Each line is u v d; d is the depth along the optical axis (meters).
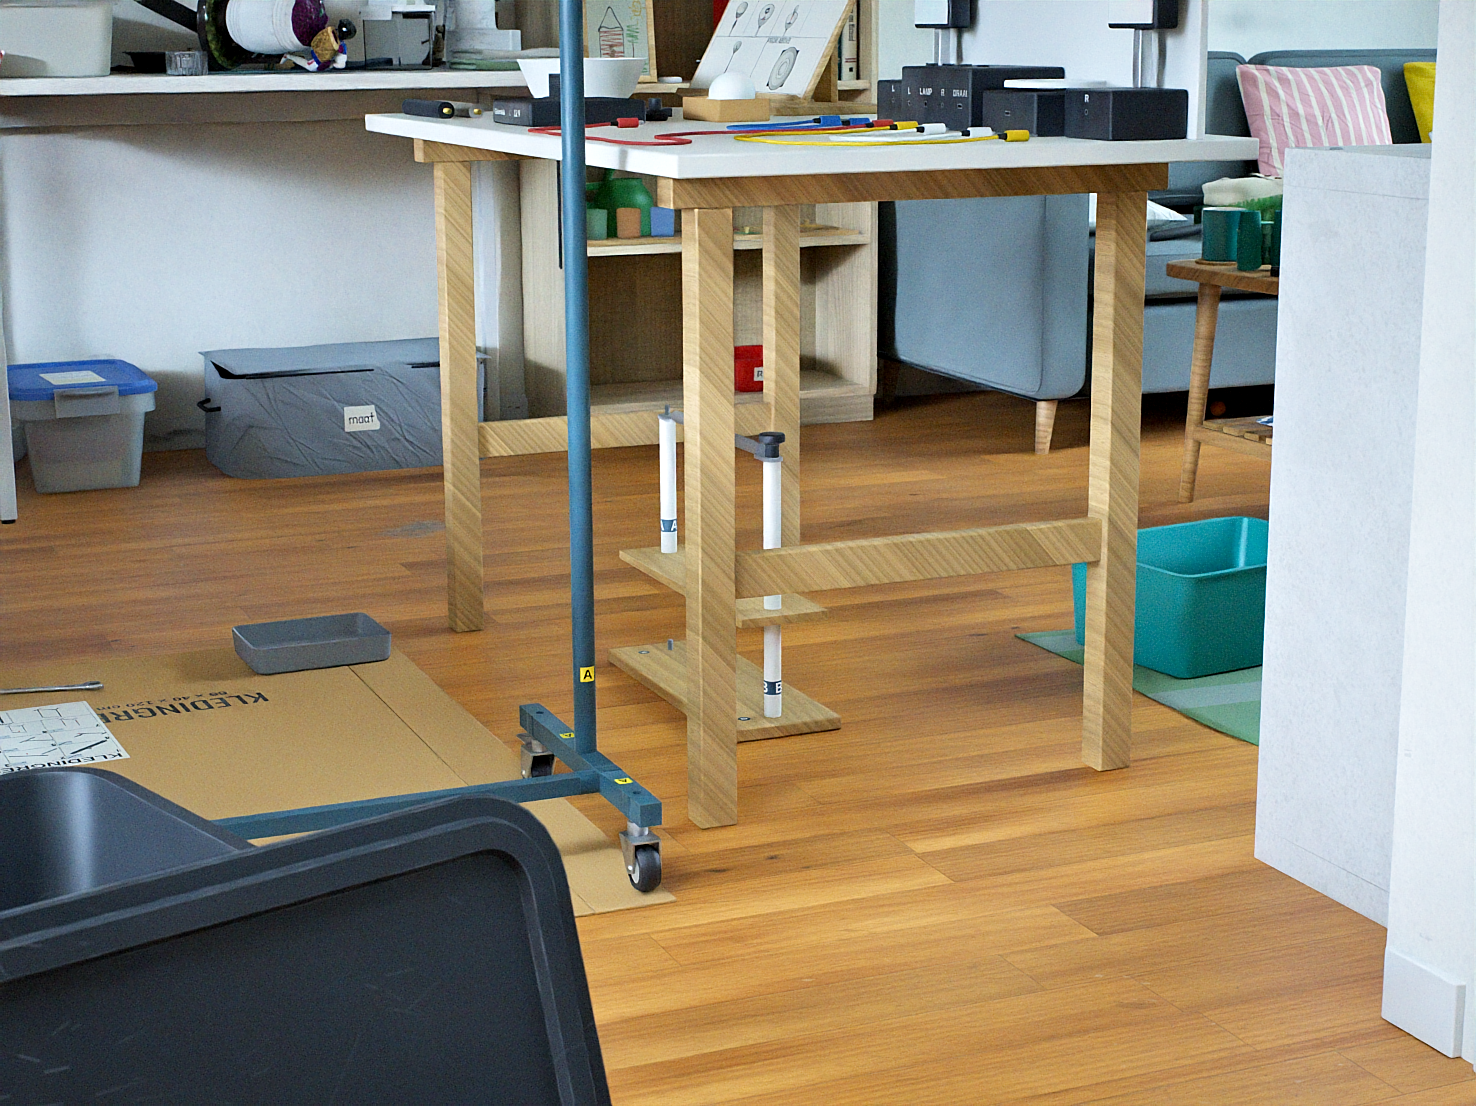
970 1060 2.084
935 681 3.278
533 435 3.552
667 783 2.848
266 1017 1.394
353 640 3.352
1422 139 5.759
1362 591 2.367
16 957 1.297
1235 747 2.973
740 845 2.632
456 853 1.480
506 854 1.505
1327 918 2.407
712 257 2.550
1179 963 2.295
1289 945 2.337
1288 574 2.479
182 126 4.973
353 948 1.436
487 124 3.126
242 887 1.386
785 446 3.707
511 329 5.342
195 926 1.365
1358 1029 2.142
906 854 2.600
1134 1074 2.054
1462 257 1.988
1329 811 2.450
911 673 3.319
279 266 5.111
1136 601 3.311
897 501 4.503
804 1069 2.069
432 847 1.470
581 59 2.457
